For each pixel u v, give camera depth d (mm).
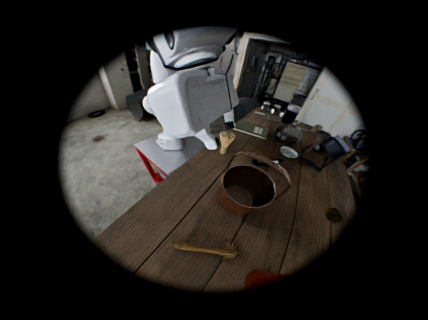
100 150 1558
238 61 2300
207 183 415
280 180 459
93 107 2389
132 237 260
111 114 2433
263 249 274
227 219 330
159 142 818
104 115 2380
